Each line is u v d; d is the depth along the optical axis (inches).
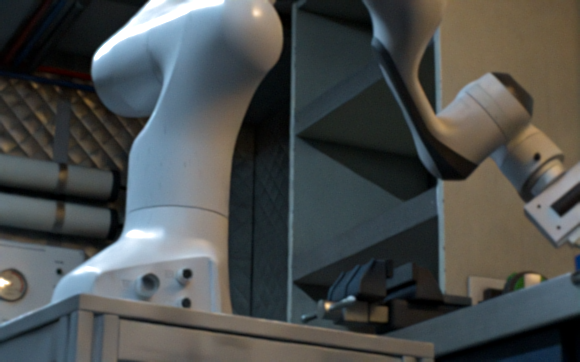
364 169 119.99
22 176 143.44
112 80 57.98
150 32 56.38
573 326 63.55
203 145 54.46
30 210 142.54
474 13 98.66
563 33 102.13
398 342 50.62
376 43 71.72
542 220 75.31
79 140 151.92
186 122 54.36
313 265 110.12
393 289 81.33
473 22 98.37
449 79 95.90
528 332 65.10
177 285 51.88
